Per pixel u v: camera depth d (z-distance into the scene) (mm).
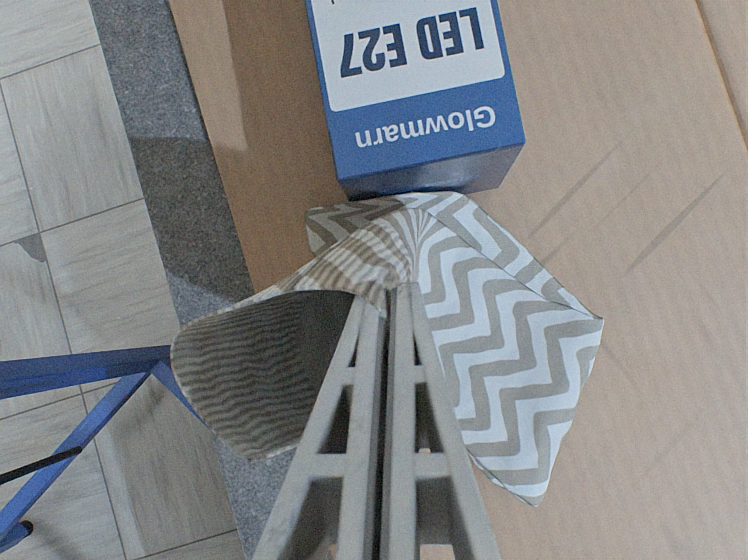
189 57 260
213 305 259
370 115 189
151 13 270
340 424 89
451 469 75
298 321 162
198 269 260
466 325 239
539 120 247
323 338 171
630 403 237
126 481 1007
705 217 239
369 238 128
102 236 1038
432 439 90
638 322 239
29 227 1050
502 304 239
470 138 186
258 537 251
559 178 245
